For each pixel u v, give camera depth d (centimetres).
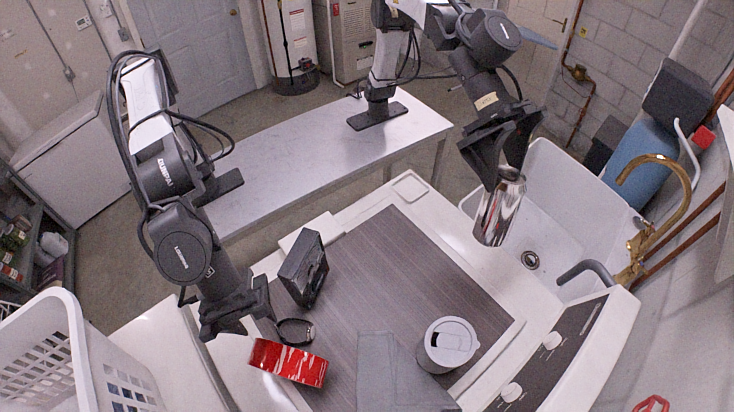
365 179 204.9
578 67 176.0
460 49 35.5
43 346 29.3
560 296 87.5
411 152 85.4
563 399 29.8
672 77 51.2
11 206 122.6
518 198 39.1
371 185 201.4
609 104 178.6
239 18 226.3
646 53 130.6
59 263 133.6
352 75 282.0
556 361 38.0
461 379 46.2
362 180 204.4
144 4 156.8
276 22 215.1
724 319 22.1
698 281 33.7
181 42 203.7
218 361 49.0
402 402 43.8
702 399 17.6
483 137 35.4
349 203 192.0
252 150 82.2
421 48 323.1
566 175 99.7
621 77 157.7
